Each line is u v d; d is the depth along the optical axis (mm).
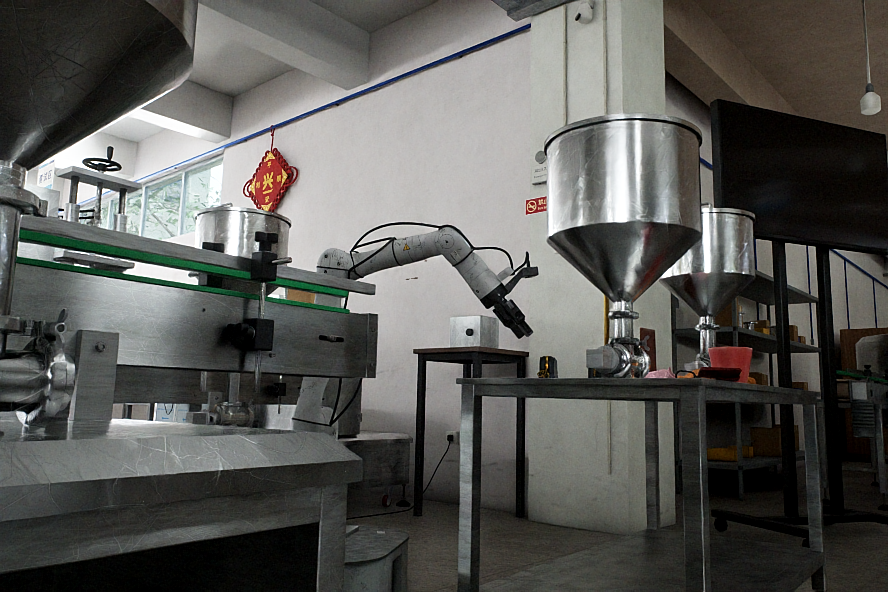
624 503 3610
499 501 4322
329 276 1553
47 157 754
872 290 11871
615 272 1832
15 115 692
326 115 5988
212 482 724
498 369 4456
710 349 1868
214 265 1332
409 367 4969
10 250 716
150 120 6566
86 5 660
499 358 4064
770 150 3807
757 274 5661
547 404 3987
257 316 1382
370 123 5593
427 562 2911
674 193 1759
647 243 1770
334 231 5716
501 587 1780
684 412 1448
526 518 4064
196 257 1291
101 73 715
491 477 4385
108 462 654
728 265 2288
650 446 2706
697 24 5181
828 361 3849
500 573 2753
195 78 6644
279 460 800
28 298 1052
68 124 734
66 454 633
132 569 1148
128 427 909
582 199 1792
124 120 7709
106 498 636
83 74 703
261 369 1381
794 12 5307
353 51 5585
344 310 1570
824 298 3903
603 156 1776
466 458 1755
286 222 2835
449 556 3032
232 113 7016
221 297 1320
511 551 3161
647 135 1763
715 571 2004
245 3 4851
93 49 691
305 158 6108
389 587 1708
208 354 1289
